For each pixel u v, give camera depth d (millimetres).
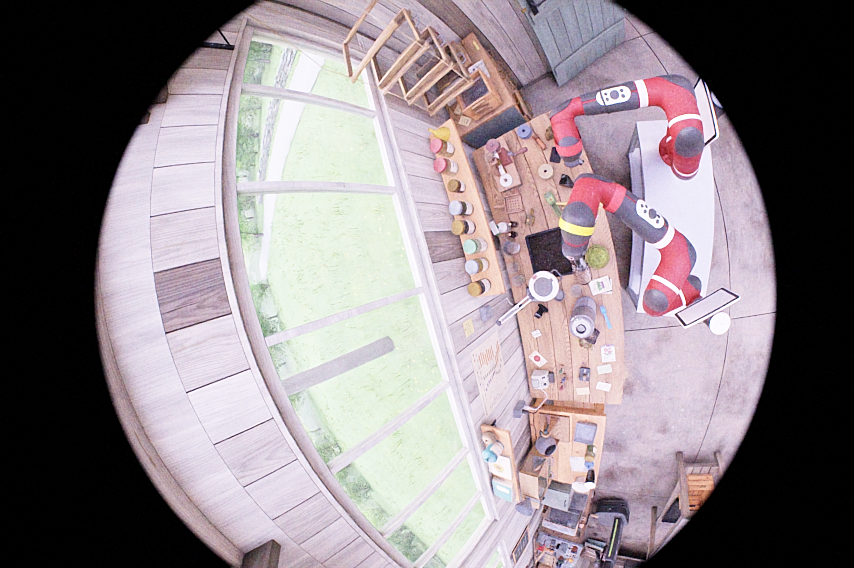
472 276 1057
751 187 474
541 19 602
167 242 260
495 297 1251
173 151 244
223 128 335
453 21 745
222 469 264
